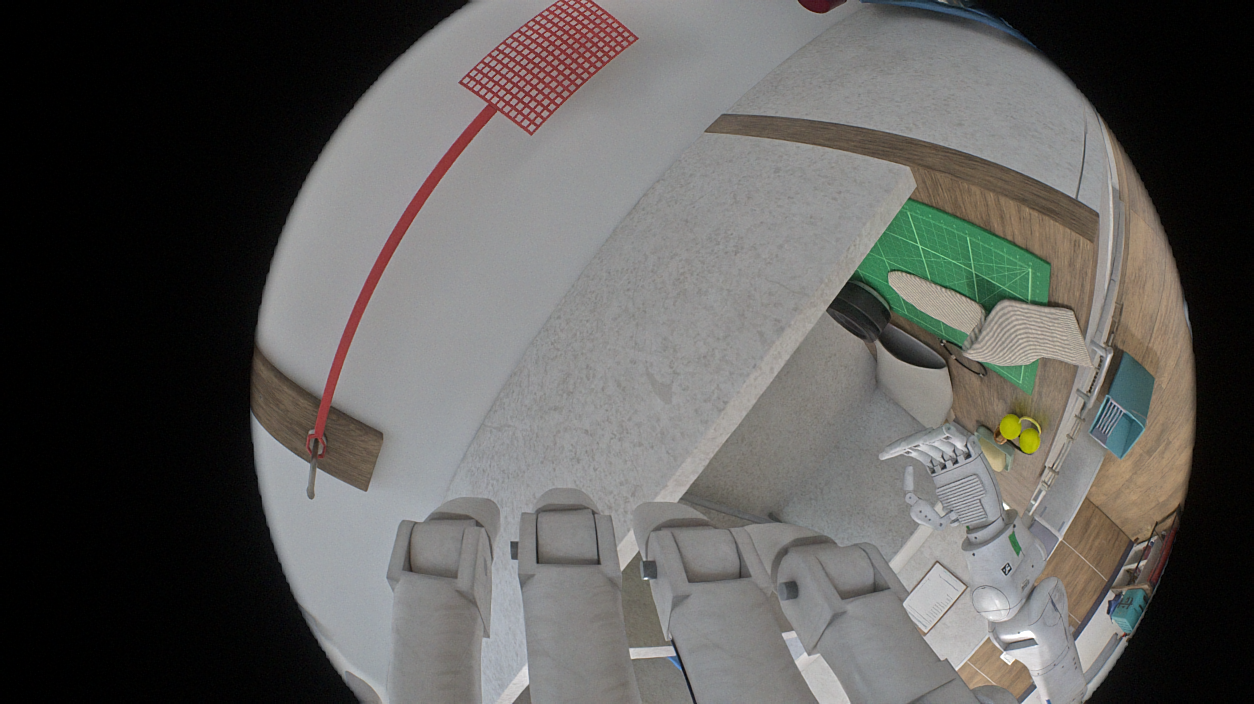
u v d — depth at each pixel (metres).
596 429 0.297
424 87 0.198
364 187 0.216
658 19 0.282
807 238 0.258
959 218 0.245
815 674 1.966
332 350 0.261
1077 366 0.288
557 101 0.289
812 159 0.284
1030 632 0.365
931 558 1.909
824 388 0.712
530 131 0.264
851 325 0.516
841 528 0.762
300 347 0.229
